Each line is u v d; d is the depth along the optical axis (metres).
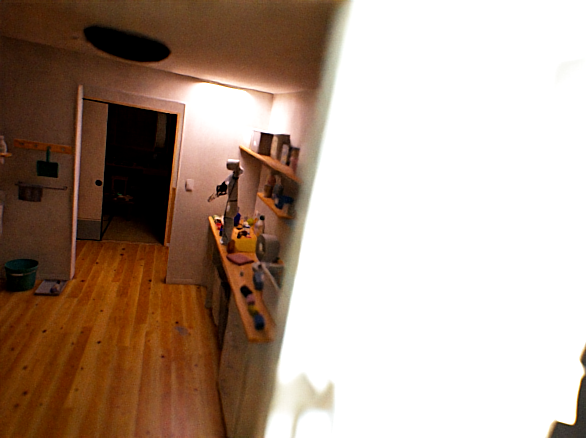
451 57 0.940
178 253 4.147
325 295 1.026
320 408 1.086
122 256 4.694
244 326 2.080
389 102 0.923
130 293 3.839
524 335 1.033
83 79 3.424
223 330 3.124
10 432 2.098
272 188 3.271
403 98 0.931
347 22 0.861
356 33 0.851
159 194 7.792
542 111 1.075
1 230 3.563
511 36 0.934
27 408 2.271
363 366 1.071
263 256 2.766
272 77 2.611
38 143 3.443
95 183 4.827
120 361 2.825
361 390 1.034
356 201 0.973
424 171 1.010
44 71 3.319
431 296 1.145
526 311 1.068
